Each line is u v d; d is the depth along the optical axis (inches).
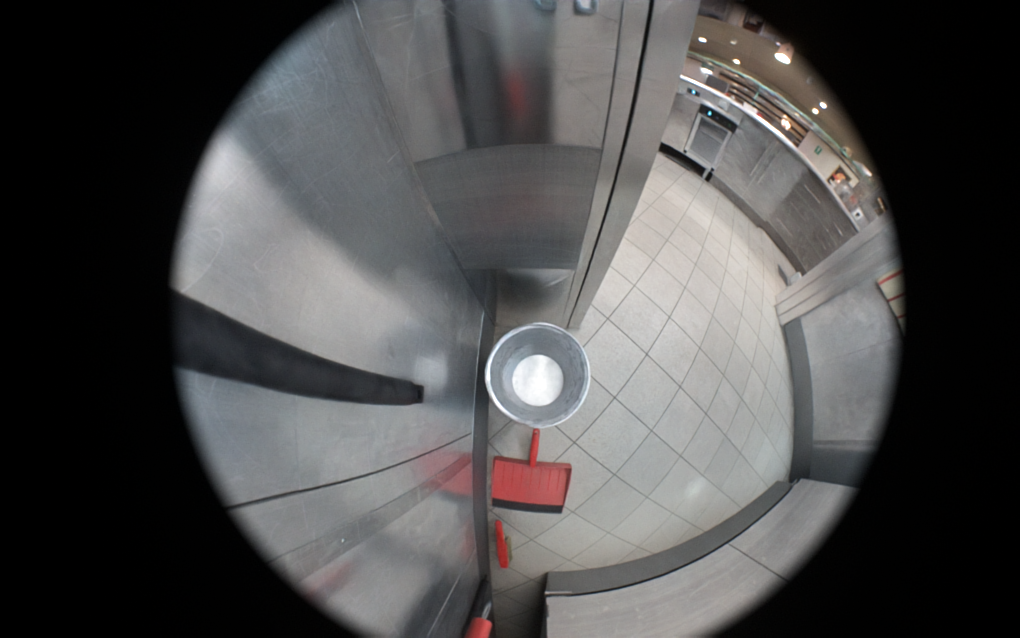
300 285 2.87
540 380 25.48
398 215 7.27
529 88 4.18
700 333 27.17
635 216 37.27
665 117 4.28
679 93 27.21
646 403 23.74
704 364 25.12
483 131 5.89
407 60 2.08
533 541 15.80
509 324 27.45
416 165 6.91
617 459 20.95
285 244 2.11
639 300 29.70
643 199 39.97
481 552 12.09
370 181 4.92
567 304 20.97
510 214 10.44
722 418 21.09
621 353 26.66
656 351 26.51
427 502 7.43
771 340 25.17
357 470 3.82
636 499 17.92
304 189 2.21
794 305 20.63
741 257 34.22
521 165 7.59
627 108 4.45
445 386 12.92
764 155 20.78
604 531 15.98
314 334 3.45
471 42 2.12
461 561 7.59
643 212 37.95
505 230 11.63
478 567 9.71
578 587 8.58
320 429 2.93
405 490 6.07
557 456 21.64
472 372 18.88
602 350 26.93
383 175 5.51
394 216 7.00
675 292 30.19
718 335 26.81
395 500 5.01
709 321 27.91
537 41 2.31
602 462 20.96
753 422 19.26
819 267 12.54
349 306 5.06
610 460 20.98
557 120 5.47
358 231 5.06
